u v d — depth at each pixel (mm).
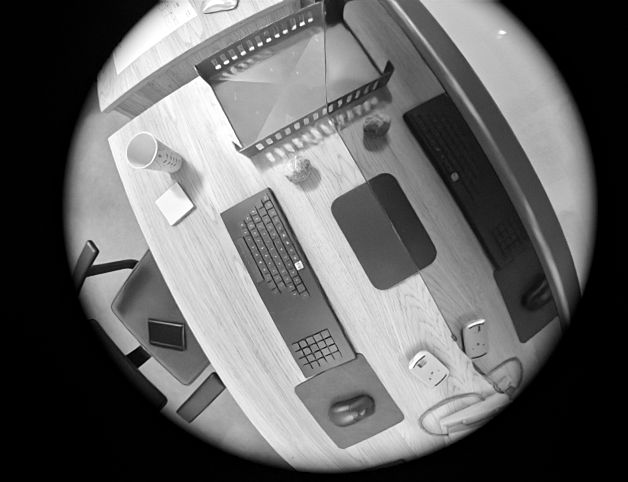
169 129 555
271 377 518
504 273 163
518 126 322
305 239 538
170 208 533
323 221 540
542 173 320
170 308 788
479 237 174
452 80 121
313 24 564
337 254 535
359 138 333
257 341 524
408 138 201
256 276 517
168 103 560
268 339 524
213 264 535
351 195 529
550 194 323
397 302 528
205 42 579
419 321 525
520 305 160
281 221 521
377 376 518
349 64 228
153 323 766
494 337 234
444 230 229
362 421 506
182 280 533
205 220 541
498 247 156
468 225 181
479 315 248
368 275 519
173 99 560
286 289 516
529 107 287
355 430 505
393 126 215
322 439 507
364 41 177
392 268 519
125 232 1268
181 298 530
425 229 278
